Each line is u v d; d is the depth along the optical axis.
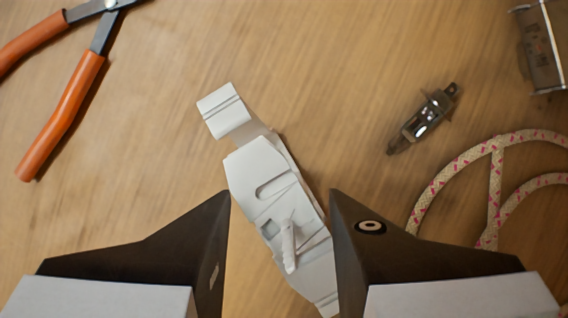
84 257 0.082
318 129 0.214
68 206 0.220
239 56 0.211
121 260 0.081
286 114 0.213
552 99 0.210
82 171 0.218
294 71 0.211
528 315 0.062
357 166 0.215
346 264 0.097
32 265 0.224
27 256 0.223
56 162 0.218
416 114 0.200
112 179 0.218
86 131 0.216
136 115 0.215
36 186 0.219
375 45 0.210
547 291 0.066
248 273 0.221
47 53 0.212
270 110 0.213
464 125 0.212
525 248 0.218
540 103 0.210
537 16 0.184
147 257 0.083
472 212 0.216
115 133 0.216
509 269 0.076
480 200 0.216
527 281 0.069
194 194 0.218
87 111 0.215
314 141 0.214
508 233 0.217
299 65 0.211
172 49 0.211
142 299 0.068
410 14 0.208
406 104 0.212
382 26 0.209
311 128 0.214
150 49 0.212
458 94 0.211
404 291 0.070
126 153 0.217
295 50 0.211
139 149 0.216
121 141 0.216
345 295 0.097
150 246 0.089
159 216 0.219
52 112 0.215
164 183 0.218
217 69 0.212
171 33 0.211
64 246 0.222
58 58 0.213
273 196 0.125
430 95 0.200
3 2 0.210
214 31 0.210
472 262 0.078
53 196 0.220
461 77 0.210
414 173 0.215
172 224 0.102
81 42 0.212
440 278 0.075
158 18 0.210
